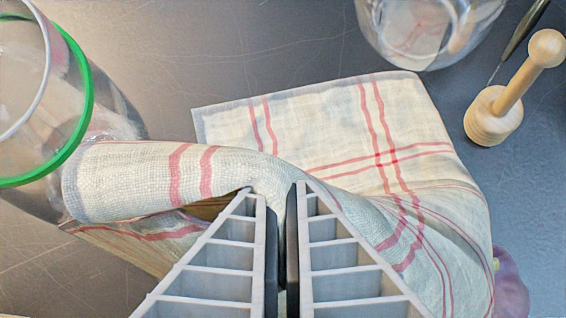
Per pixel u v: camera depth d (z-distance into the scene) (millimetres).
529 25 330
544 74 372
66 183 179
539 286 353
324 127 377
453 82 376
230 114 383
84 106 256
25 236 385
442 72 377
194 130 386
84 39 401
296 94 382
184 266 136
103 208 175
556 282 352
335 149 373
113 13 402
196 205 287
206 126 383
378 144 369
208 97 388
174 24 397
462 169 340
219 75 389
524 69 289
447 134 365
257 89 386
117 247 315
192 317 127
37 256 382
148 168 171
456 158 350
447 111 374
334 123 377
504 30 378
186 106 388
